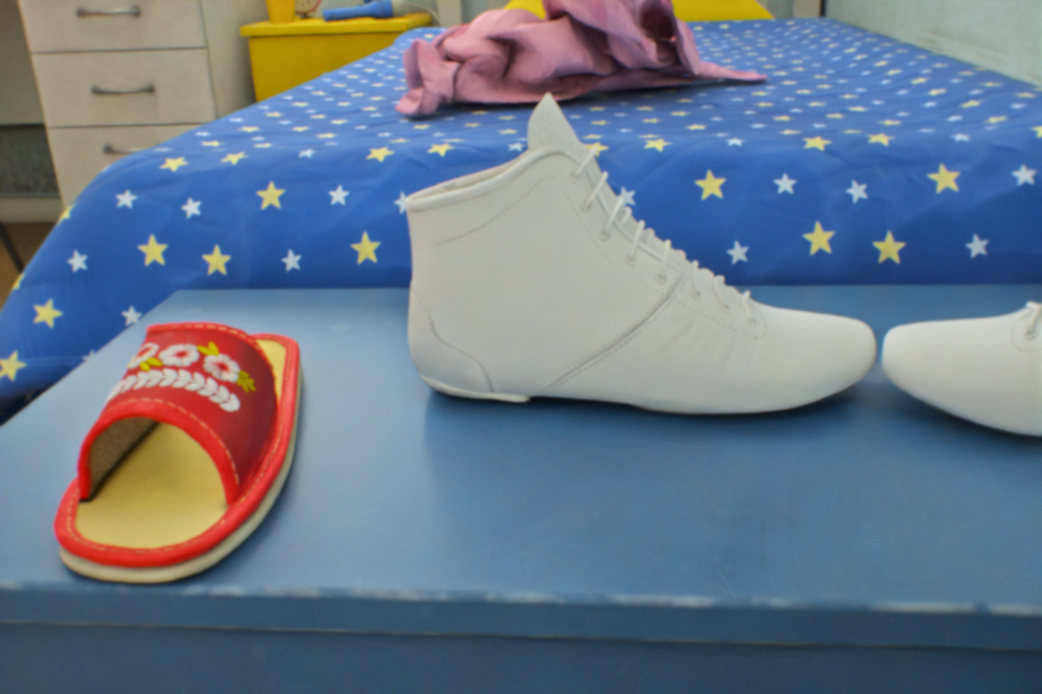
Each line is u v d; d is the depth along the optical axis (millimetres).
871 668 405
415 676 428
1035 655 395
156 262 810
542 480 478
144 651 436
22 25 2584
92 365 638
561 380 535
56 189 2936
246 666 434
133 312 812
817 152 786
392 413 554
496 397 555
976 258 750
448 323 538
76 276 808
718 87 1197
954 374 499
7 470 508
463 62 1097
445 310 536
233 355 490
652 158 797
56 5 2181
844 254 761
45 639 439
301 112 1126
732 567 405
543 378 538
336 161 827
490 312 530
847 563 405
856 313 675
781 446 501
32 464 513
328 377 605
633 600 389
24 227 2912
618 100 1128
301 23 2353
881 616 381
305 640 426
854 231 760
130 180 831
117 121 2268
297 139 957
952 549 411
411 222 537
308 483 483
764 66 1379
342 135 969
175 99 2236
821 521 435
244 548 432
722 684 415
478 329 535
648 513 446
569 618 394
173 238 811
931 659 400
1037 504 441
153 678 442
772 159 786
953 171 762
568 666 418
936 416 525
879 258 758
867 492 456
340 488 478
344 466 498
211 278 811
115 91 2195
